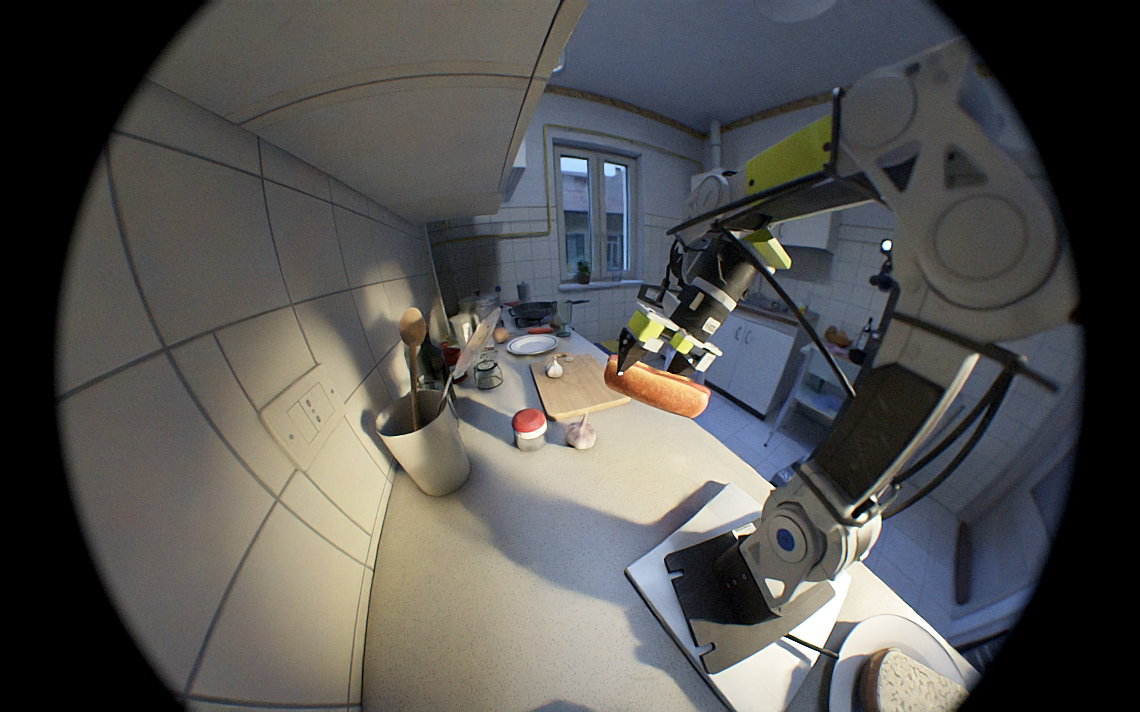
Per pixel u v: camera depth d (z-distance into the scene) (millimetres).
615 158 1611
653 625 147
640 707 82
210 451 58
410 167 273
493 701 88
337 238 246
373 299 371
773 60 527
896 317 52
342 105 97
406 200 419
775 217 141
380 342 386
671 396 266
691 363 284
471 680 102
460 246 1467
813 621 95
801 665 67
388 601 153
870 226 742
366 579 163
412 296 624
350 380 268
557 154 1458
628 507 280
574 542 241
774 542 111
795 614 105
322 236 209
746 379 1593
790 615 107
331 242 232
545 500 299
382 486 279
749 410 1659
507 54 103
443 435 275
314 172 167
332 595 110
